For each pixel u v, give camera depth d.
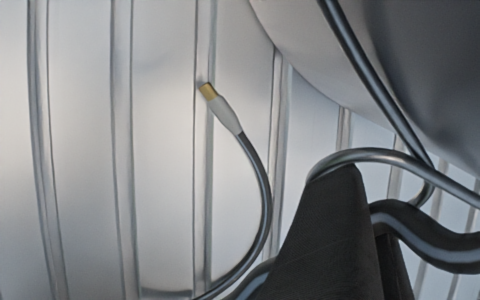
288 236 0.056
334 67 0.140
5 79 0.173
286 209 0.229
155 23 0.185
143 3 0.181
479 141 0.081
